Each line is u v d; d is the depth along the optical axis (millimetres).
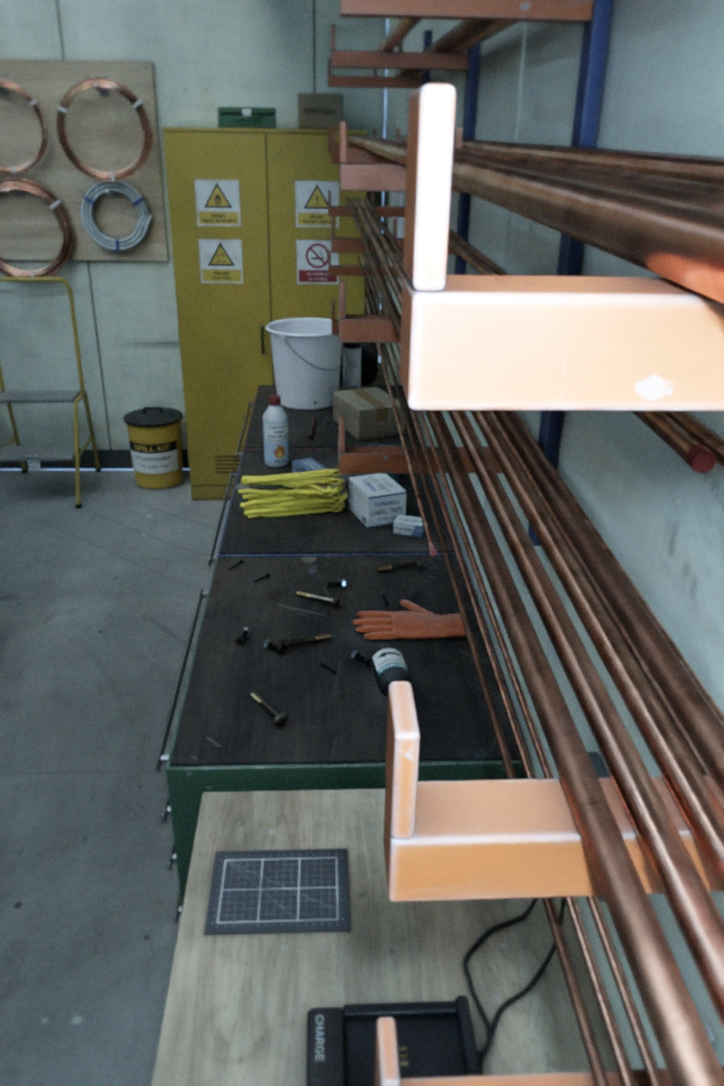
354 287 4087
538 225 1251
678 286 219
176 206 3888
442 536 896
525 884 295
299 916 1059
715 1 683
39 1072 1784
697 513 726
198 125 4158
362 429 2602
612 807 299
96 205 4280
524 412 1347
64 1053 1822
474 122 1744
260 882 1106
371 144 1422
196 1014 942
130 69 4021
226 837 1179
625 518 900
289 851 1154
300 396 2875
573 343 211
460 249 1592
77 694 2979
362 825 1203
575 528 482
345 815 1220
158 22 3958
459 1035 902
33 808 2478
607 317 209
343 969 996
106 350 4624
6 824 2419
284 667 1512
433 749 1318
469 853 287
